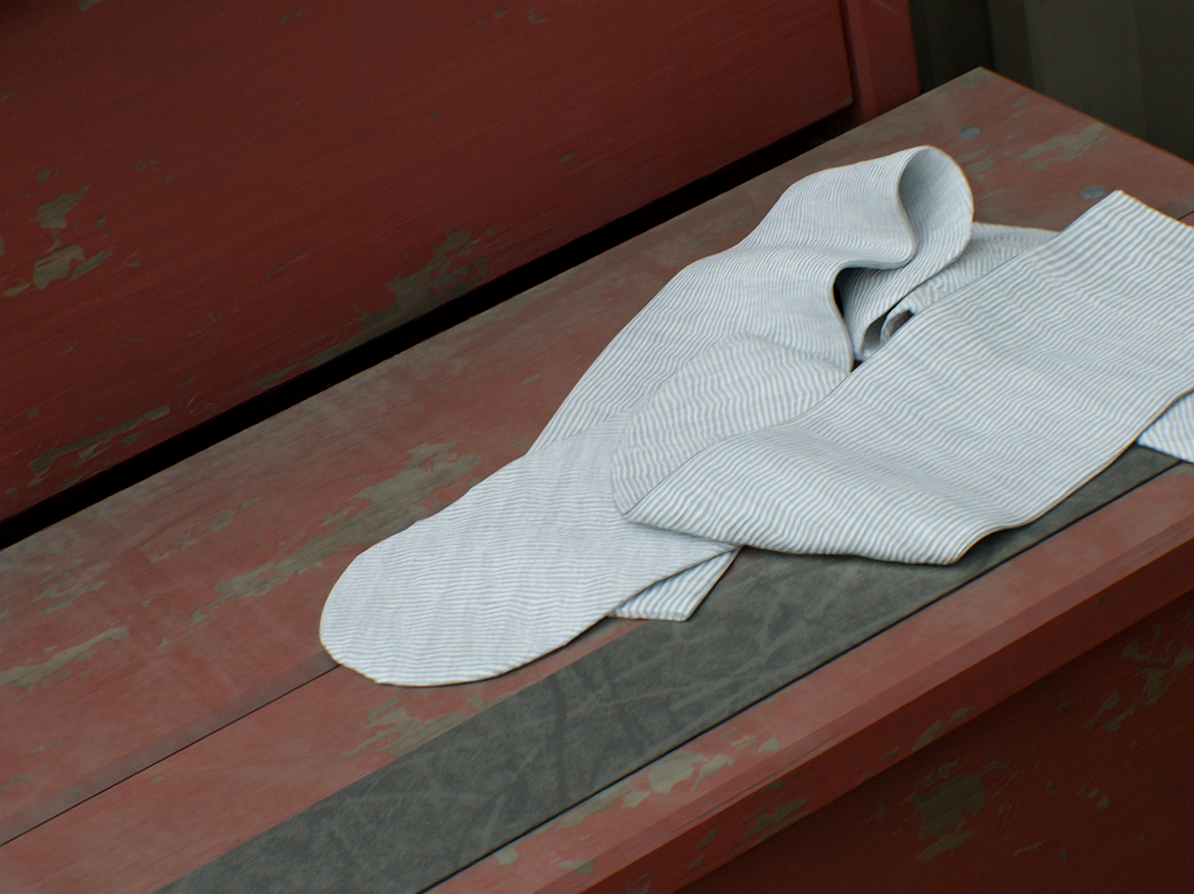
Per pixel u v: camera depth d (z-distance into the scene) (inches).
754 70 43.71
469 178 41.89
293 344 41.38
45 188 38.69
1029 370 38.24
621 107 42.76
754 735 34.26
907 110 44.63
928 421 37.80
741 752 34.07
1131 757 37.76
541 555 37.04
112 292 39.70
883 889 36.33
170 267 40.00
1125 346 38.44
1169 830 38.62
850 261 39.41
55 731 36.52
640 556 36.76
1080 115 43.67
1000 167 42.93
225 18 39.14
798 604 35.87
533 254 42.87
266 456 40.39
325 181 40.74
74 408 40.01
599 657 35.74
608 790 33.95
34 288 39.10
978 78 45.01
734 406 38.72
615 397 39.83
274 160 40.23
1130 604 35.81
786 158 47.31
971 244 40.16
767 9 43.45
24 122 38.23
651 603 36.19
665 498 36.71
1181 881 39.09
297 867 33.74
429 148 41.39
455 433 40.04
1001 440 37.49
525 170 42.31
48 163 38.59
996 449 37.36
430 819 33.99
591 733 34.68
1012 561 35.92
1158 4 53.63
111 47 38.47
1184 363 37.93
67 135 38.59
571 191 42.83
